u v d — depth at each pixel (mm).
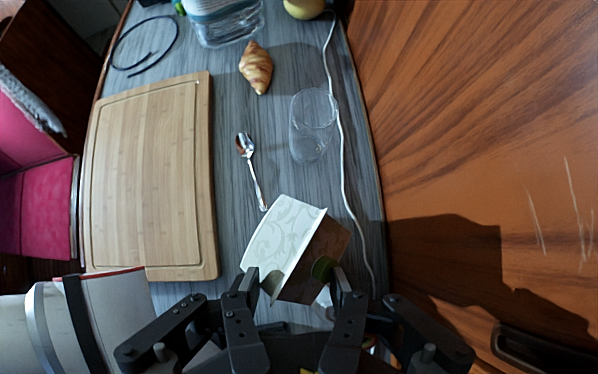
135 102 419
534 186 109
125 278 194
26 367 86
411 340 84
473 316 167
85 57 872
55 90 703
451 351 64
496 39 114
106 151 400
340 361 61
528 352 97
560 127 82
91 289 162
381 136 375
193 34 476
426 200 258
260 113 436
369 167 419
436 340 73
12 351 80
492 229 152
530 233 112
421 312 93
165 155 398
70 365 119
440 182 227
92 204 380
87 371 132
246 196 408
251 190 410
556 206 90
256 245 183
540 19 71
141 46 474
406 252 318
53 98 698
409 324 87
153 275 360
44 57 589
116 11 1470
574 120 70
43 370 102
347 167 419
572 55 59
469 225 182
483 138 155
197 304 103
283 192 410
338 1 491
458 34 153
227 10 365
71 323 136
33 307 117
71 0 1104
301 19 466
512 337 110
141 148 400
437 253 238
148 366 65
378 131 385
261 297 378
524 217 118
